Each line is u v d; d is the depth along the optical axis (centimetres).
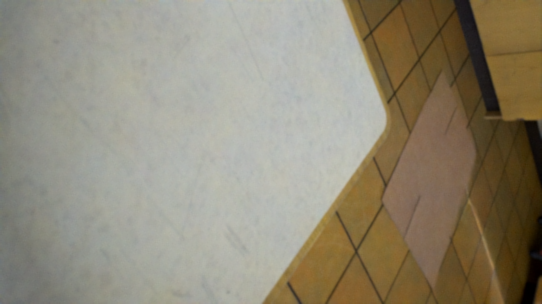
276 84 43.3
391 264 195.7
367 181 185.8
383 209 193.8
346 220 172.7
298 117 45.4
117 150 30.8
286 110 44.1
